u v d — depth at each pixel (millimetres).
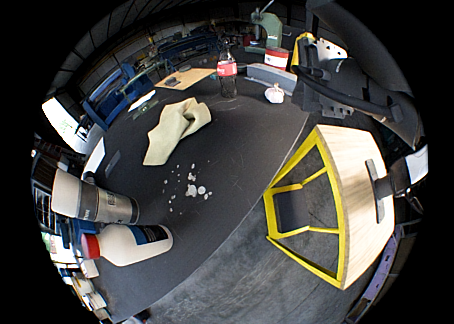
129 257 68
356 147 195
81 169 1413
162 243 137
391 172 77
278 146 225
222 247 907
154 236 127
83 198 64
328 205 940
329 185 1020
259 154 221
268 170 208
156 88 411
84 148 2070
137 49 5282
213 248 163
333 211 903
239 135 242
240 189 199
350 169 175
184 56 3513
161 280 133
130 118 335
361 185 156
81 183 68
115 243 61
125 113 369
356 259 90
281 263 790
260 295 657
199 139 246
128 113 360
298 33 404
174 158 233
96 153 293
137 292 106
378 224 100
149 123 295
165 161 228
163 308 532
